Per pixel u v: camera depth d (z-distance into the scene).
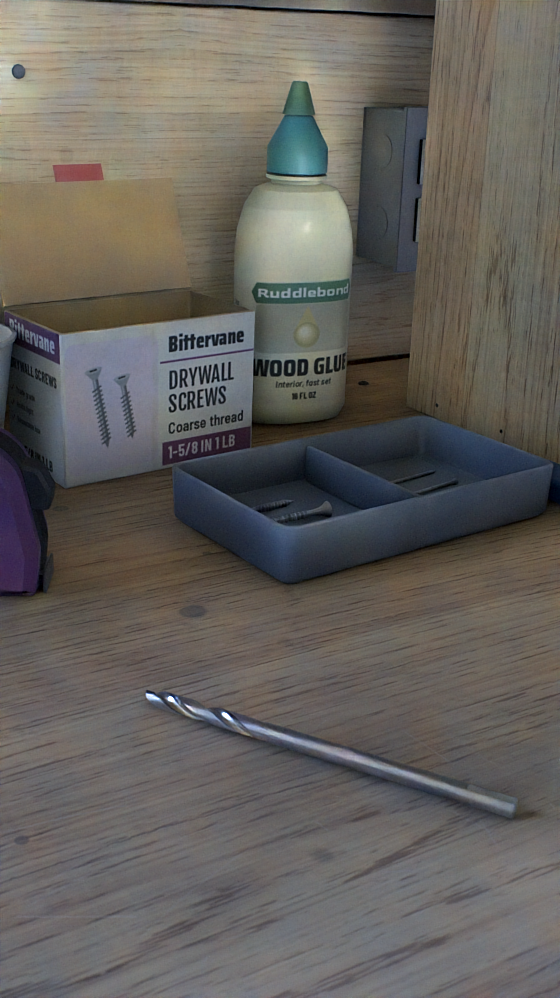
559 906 0.334
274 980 0.304
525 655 0.471
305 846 0.355
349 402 0.796
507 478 0.583
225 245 0.808
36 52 0.702
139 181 0.696
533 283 0.672
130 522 0.587
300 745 0.397
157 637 0.475
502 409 0.711
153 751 0.399
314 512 0.586
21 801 0.371
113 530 0.577
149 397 0.641
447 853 0.354
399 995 0.300
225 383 0.668
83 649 0.464
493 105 0.677
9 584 0.499
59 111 0.720
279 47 0.783
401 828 0.364
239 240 0.713
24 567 0.496
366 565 0.547
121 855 0.348
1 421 0.633
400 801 0.377
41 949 0.312
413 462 0.673
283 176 0.698
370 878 0.342
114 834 0.357
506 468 0.630
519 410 0.698
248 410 0.684
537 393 0.683
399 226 0.815
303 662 0.460
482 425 0.728
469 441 0.649
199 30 0.750
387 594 0.519
